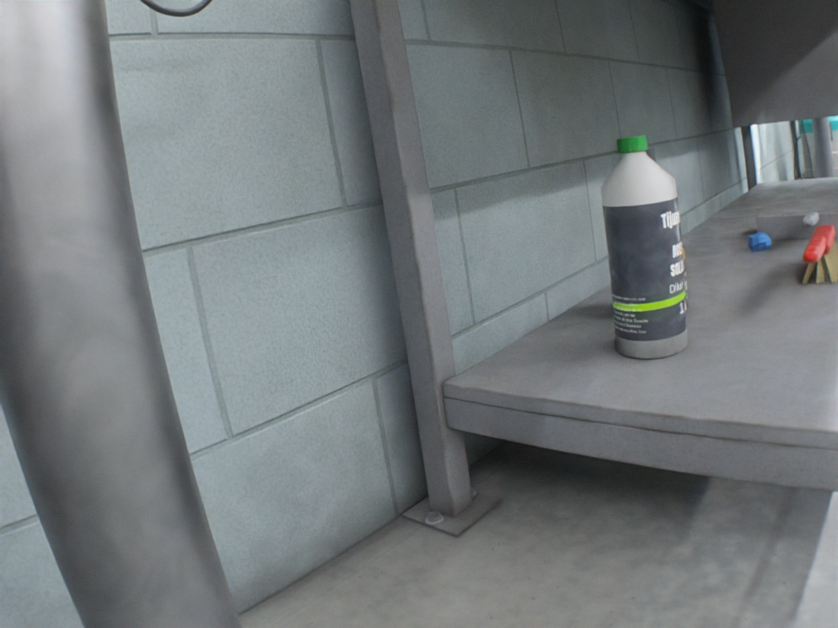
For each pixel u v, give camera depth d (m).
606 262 1.143
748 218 1.323
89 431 0.193
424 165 0.680
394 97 0.652
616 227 0.624
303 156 0.654
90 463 0.193
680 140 1.512
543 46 1.016
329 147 0.679
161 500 0.209
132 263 0.215
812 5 1.348
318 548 0.643
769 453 0.416
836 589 0.393
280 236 0.630
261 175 0.617
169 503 0.212
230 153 0.593
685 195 1.515
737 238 1.130
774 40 1.457
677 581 0.490
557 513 0.668
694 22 1.732
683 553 0.529
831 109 1.374
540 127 0.990
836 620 0.359
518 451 0.849
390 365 0.730
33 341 0.187
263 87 0.622
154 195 0.537
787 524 0.512
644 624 0.447
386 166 0.674
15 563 0.422
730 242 1.107
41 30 0.185
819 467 0.383
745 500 0.581
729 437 0.443
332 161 0.682
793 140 3.238
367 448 0.700
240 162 0.601
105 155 0.207
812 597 0.398
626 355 0.641
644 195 0.597
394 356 0.736
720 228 1.271
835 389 0.432
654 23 1.443
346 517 0.673
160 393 0.219
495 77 0.907
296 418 0.633
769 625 0.389
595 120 1.139
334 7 0.692
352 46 0.709
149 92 0.536
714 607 0.437
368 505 0.697
